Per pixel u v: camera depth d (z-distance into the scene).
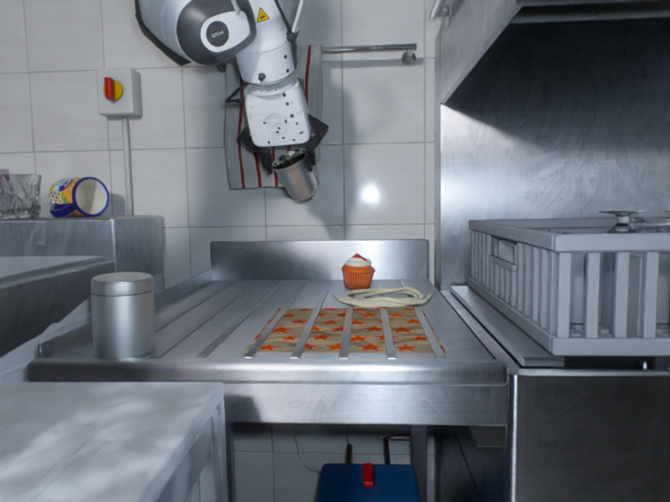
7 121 1.262
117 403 0.429
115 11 1.218
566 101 1.065
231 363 0.543
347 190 1.221
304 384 0.540
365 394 0.536
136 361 0.553
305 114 0.793
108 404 0.427
